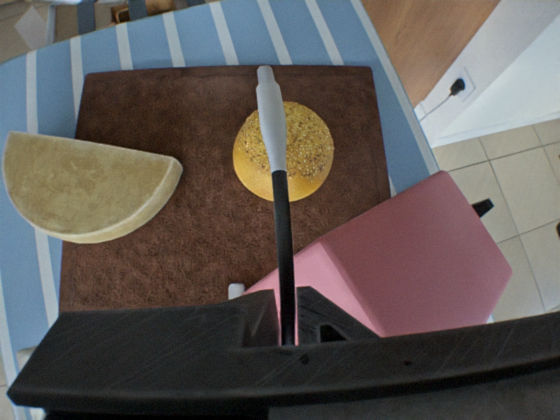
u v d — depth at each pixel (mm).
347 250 133
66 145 236
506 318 1138
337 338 80
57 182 230
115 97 280
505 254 1195
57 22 1329
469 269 169
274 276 155
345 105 290
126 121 275
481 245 187
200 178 267
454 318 146
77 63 291
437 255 160
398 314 130
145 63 294
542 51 767
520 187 1265
